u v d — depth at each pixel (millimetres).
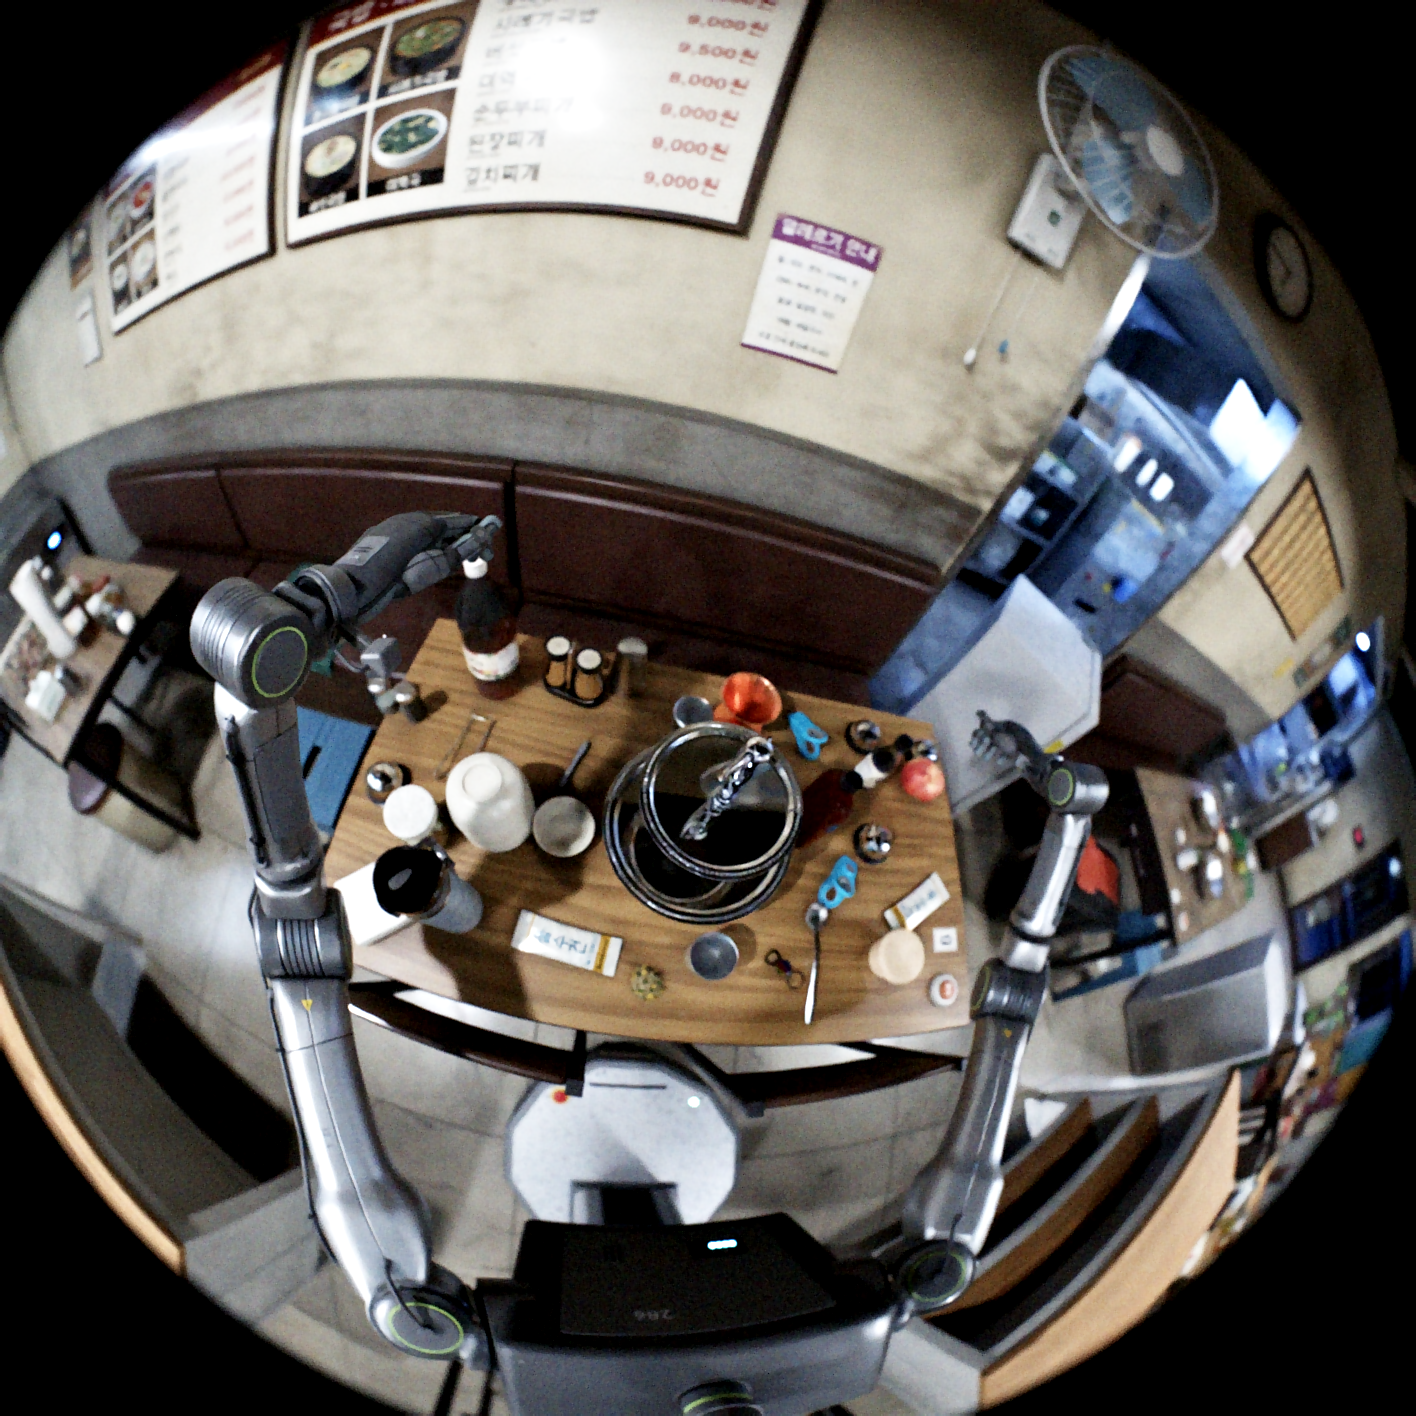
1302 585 661
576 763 763
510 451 972
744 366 784
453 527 366
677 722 778
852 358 736
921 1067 467
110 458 676
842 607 1187
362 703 1275
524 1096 823
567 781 742
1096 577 2242
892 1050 609
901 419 825
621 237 572
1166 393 1305
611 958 594
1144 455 1972
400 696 673
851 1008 609
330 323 632
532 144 380
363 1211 138
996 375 684
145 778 780
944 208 430
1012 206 374
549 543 1098
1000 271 499
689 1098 801
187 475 807
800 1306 138
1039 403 701
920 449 873
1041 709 1126
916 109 267
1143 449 1941
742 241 569
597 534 1068
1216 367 873
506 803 575
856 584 1116
